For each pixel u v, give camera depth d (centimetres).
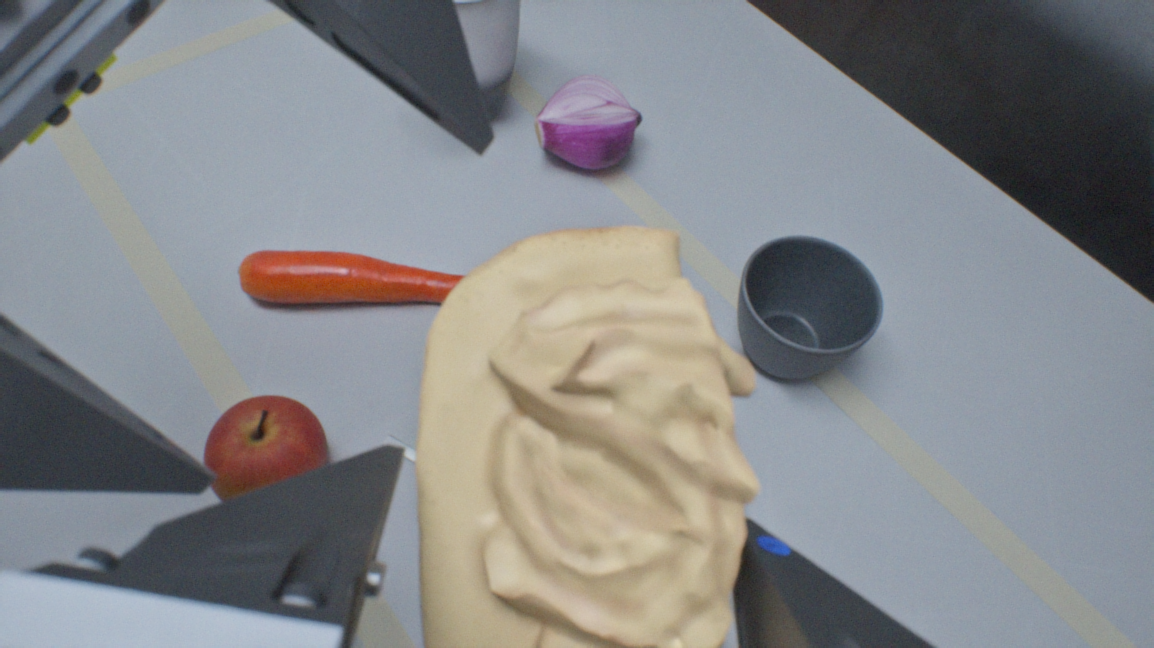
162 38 68.6
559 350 15.8
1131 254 72.8
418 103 18.1
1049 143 73.7
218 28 69.8
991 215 64.2
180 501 47.1
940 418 53.7
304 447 43.6
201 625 10.0
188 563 11.2
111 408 15.7
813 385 54.4
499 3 54.6
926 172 66.3
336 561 12.3
